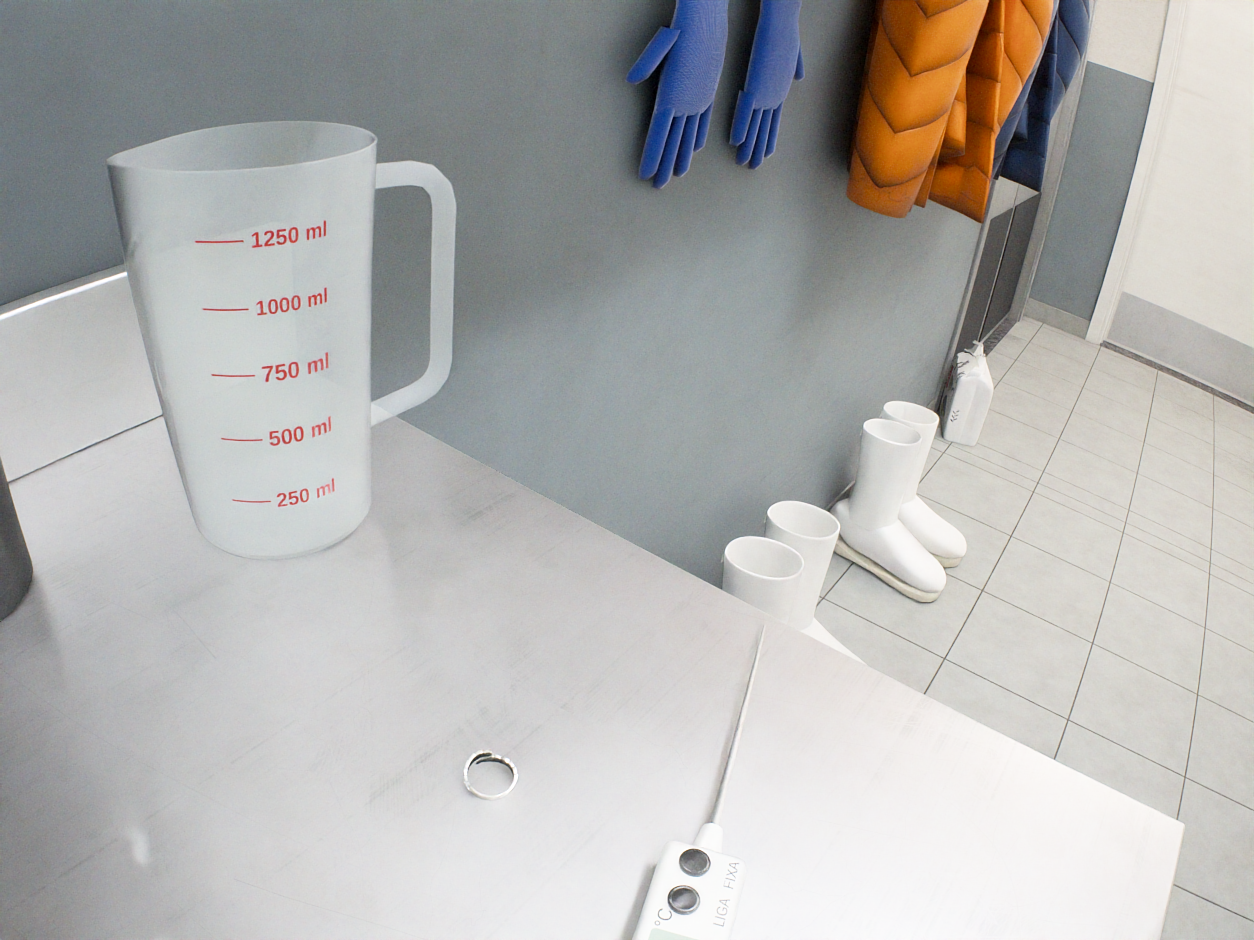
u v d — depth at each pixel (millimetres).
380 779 303
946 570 1996
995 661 1731
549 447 934
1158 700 1648
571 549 436
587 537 446
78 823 258
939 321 2284
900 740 346
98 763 282
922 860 294
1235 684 1700
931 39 991
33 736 285
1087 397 3045
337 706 330
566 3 671
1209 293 3249
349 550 414
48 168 389
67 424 443
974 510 2244
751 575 1365
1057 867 290
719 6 786
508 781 310
